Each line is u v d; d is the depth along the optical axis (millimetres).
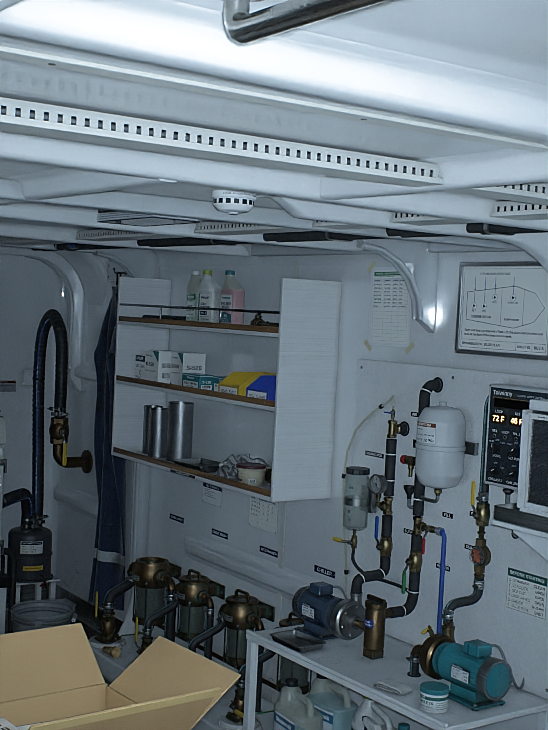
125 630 5467
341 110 1462
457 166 1885
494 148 1743
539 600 3375
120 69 1279
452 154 1829
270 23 884
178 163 2016
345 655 3693
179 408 4883
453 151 1795
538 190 2061
